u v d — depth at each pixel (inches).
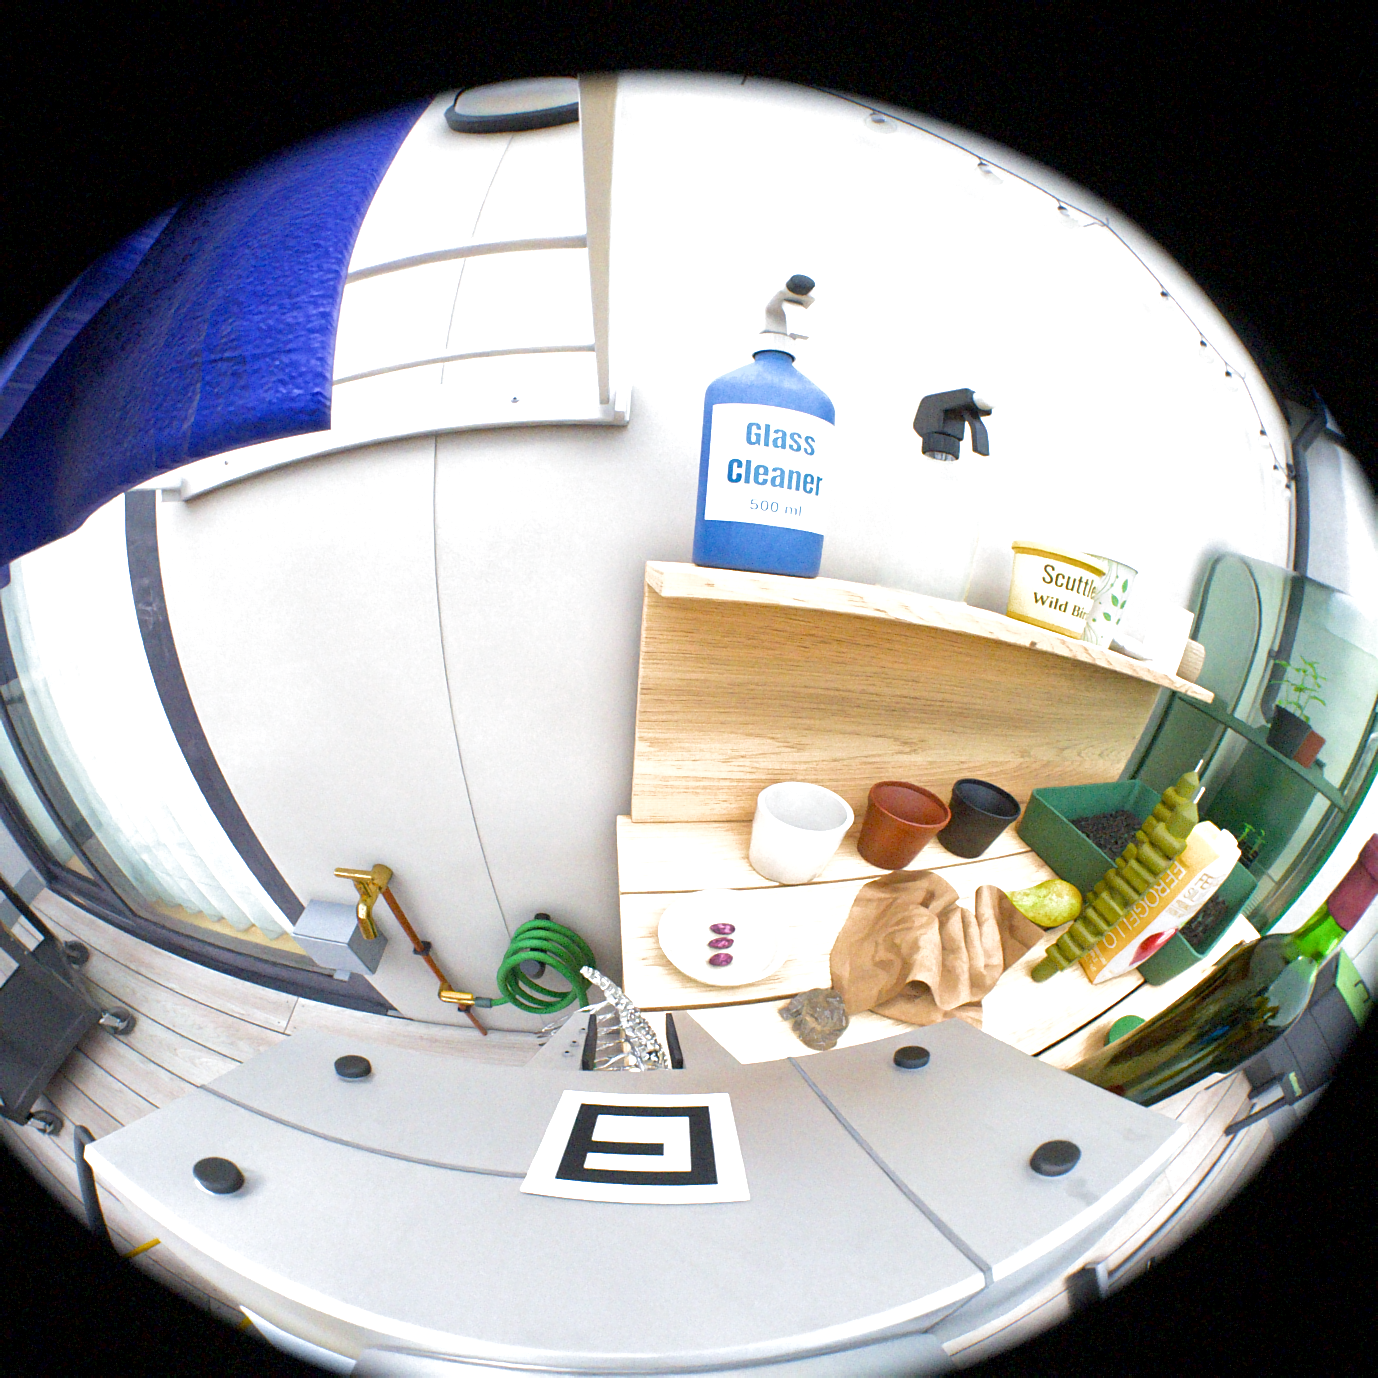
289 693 14.80
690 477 11.95
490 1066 2.06
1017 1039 7.75
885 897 14.20
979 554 13.39
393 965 27.08
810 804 16.43
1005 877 14.83
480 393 9.20
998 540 12.98
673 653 14.34
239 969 32.88
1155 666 13.12
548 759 17.61
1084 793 17.48
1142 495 10.28
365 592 13.03
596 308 4.08
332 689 14.95
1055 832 14.78
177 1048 19.67
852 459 11.50
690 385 9.99
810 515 9.17
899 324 7.73
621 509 12.47
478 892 22.02
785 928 11.91
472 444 10.67
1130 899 6.76
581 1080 1.99
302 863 20.44
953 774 18.40
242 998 29.72
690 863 16.20
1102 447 9.29
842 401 10.17
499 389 9.20
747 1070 2.06
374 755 16.81
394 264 1.98
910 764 17.79
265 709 15.04
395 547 12.30
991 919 9.86
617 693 16.20
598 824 19.74
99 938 25.88
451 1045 32.24
